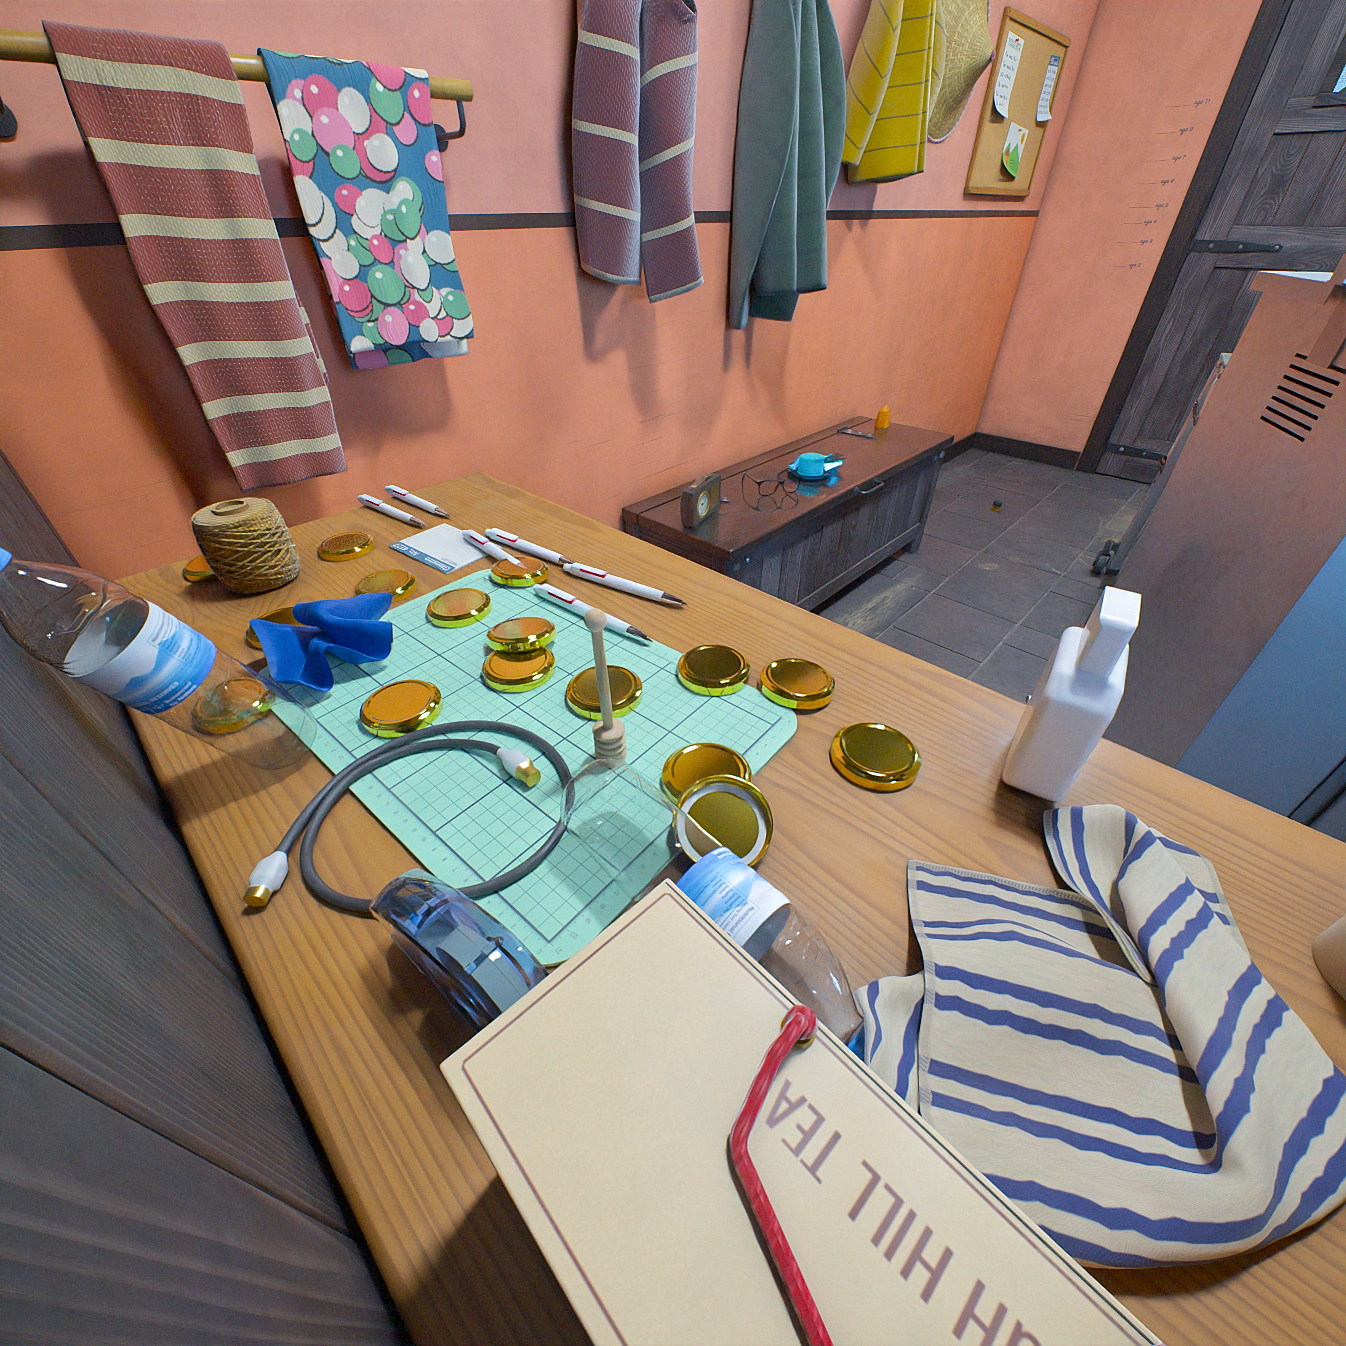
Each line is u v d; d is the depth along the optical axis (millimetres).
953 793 358
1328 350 679
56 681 306
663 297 1256
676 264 1211
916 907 296
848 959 279
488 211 1071
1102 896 300
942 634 1902
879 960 278
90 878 188
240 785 370
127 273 785
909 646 1852
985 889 304
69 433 810
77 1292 84
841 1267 126
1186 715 837
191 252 745
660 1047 161
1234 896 301
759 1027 164
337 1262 185
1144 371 2725
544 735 398
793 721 405
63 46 609
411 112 851
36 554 509
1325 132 2085
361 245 872
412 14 877
